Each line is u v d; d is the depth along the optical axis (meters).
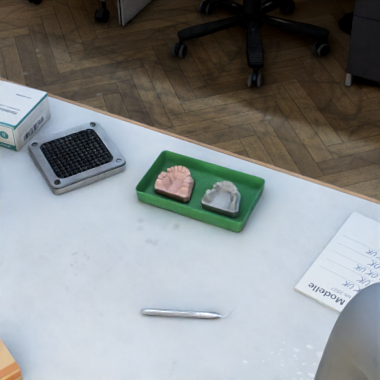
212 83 3.206
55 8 3.740
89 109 1.691
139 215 1.430
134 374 1.169
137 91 3.183
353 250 1.336
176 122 3.013
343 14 3.593
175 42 3.462
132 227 1.407
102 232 1.401
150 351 1.199
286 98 3.106
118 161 1.524
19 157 1.572
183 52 3.333
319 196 1.451
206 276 1.311
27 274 1.330
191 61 3.339
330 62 3.292
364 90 3.128
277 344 1.200
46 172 1.503
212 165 1.491
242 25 3.372
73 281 1.314
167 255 1.352
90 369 1.178
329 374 0.731
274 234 1.380
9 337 1.230
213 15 3.631
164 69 3.299
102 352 1.201
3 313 1.267
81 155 1.535
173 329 1.230
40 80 3.271
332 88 3.147
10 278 1.325
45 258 1.357
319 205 1.433
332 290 1.270
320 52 3.303
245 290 1.285
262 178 1.452
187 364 1.179
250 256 1.342
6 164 1.557
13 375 1.150
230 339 1.211
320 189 1.466
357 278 1.288
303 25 3.316
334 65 3.273
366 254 1.328
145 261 1.343
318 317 1.237
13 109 1.592
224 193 1.443
